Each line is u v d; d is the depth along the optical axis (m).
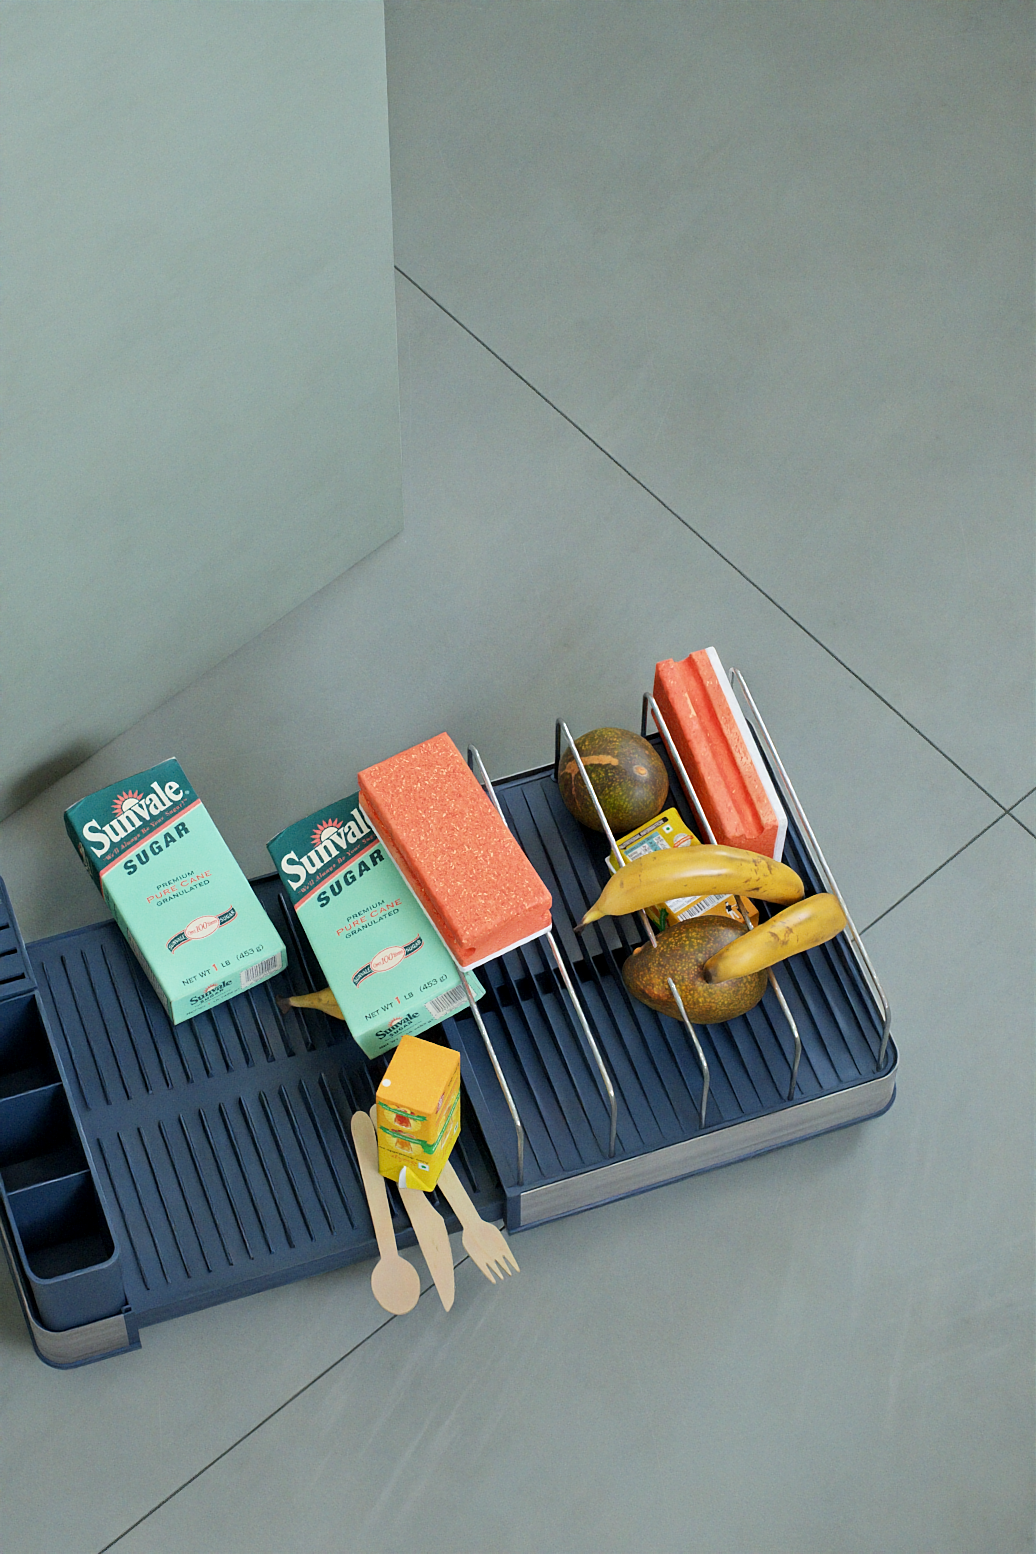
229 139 2.304
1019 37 3.105
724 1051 2.501
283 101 2.318
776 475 2.856
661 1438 2.437
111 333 2.359
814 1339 2.474
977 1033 2.598
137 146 2.239
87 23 2.119
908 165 3.026
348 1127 2.499
